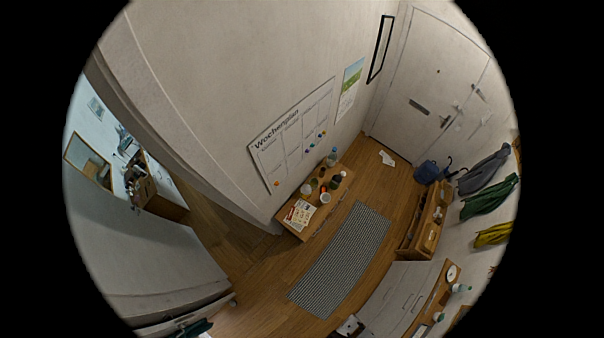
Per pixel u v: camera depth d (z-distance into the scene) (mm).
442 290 517
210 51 203
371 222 1743
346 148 2114
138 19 70
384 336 546
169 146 236
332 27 394
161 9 87
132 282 382
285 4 229
